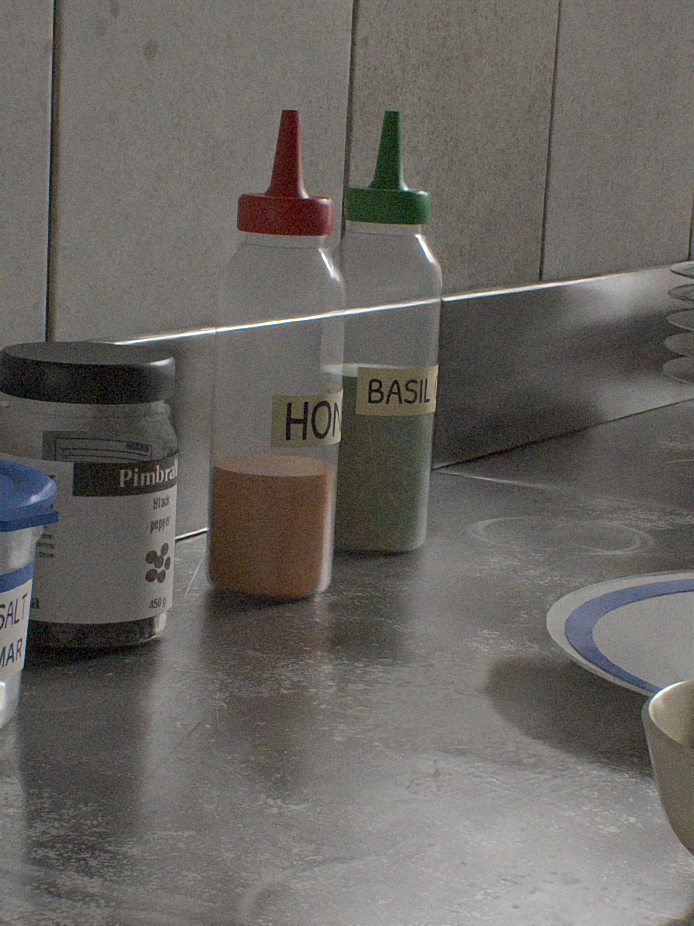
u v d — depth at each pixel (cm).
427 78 125.8
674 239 161.5
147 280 104.7
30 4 94.6
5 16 93.3
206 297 109.2
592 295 143.5
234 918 59.3
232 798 68.9
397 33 122.1
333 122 117.5
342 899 61.1
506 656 87.5
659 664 84.5
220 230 109.5
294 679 82.6
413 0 123.2
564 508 118.3
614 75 148.3
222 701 79.2
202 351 104.7
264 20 110.4
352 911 60.3
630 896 62.5
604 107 147.6
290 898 61.0
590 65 144.8
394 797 69.8
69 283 99.5
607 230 150.8
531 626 92.5
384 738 75.9
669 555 107.9
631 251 154.9
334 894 61.4
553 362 139.7
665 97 156.4
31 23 94.8
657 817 69.4
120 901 60.1
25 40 94.6
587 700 81.8
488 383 132.0
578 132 144.6
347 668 84.5
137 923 58.7
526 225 139.7
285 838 65.6
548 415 140.1
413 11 123.4
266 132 111.9
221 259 109.9
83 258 100.1
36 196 96.6
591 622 87.7
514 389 135.2
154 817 66.8
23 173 95.6
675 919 61.0
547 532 111.8
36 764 71.2
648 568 104.8
